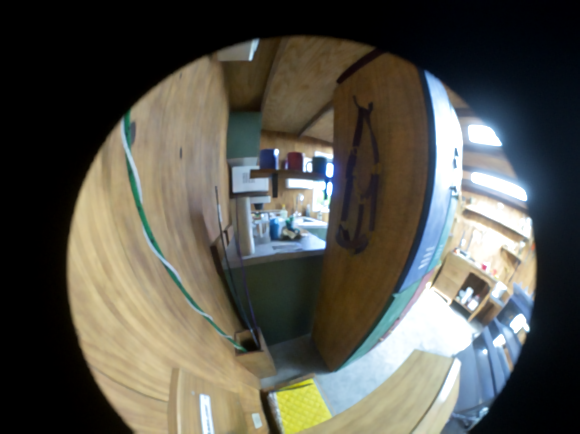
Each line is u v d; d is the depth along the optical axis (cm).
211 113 22.2
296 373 81.2
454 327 90.7
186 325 20.5
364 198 32.7
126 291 6.8
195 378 13.4
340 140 34.6
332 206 52.9
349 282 52.0
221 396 17.8
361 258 43.3
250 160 86.7
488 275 57.2
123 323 5.1
